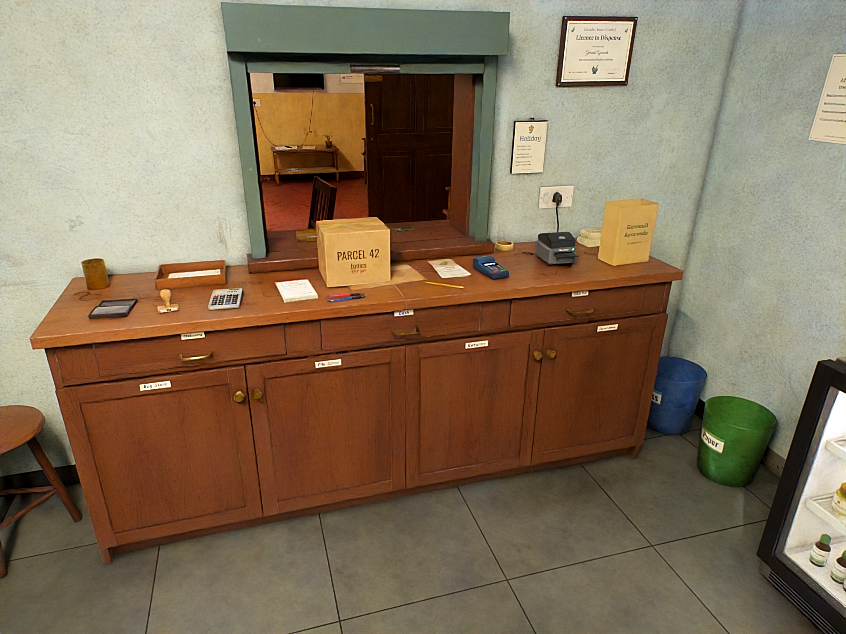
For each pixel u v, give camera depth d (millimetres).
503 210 2612
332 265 2098
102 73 1997
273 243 2498
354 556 2183
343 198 7903
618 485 2559
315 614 1958
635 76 2538
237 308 1955
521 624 1928
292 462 2194
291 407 2100
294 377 2055
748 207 2619
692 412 2873
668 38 2513
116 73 2007
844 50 2161
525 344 2272
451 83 5367
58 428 2438
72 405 1866
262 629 1908
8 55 1911
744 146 2607
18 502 2455
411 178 5619
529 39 2349
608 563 2164
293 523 2337
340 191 8327
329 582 2076
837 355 2303
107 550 2132
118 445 1972
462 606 1988
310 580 2084
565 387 2426
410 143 5473
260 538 2264
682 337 3107
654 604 2006
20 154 2024
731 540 2277
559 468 2661
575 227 2752
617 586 2071
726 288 2787
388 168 5512
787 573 1948
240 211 2295
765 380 2634
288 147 8618
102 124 2054
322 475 2256
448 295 2078
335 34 1991
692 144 2752
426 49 2091
